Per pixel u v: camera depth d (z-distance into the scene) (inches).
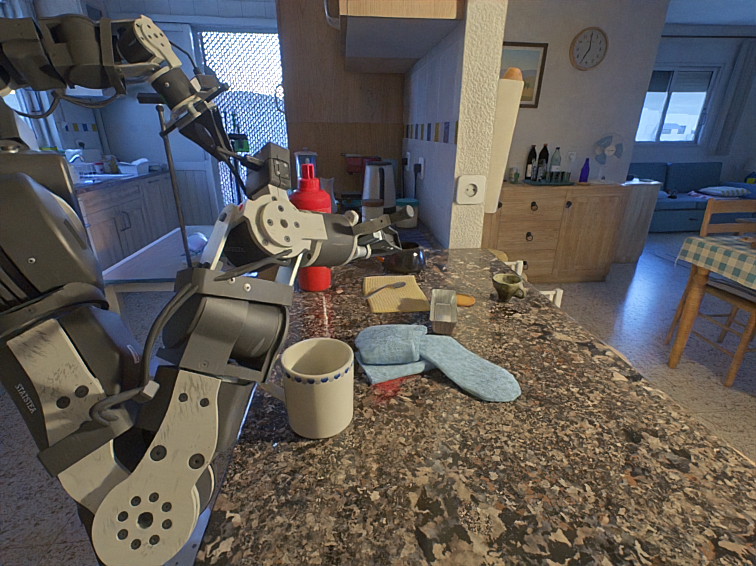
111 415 9.81
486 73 40.57
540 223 125.05
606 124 132.33
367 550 13.27
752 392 79.29
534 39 120.86
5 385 10.11
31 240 10.40
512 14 117.85
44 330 10.34
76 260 11.12
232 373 11.69
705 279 78.37
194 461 10.36
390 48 53.46
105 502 9.68
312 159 81.57
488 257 43.93
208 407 10.61
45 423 10.09
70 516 53.20
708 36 195.33
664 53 199.49
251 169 13.84
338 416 17.71
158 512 9.87
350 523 14.16
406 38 47.63
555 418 19.39
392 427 18.70
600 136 122.97
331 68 75.76
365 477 16.02
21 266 10.35
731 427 69.88
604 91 128.38
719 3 162.03
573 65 124.18
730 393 78.89
